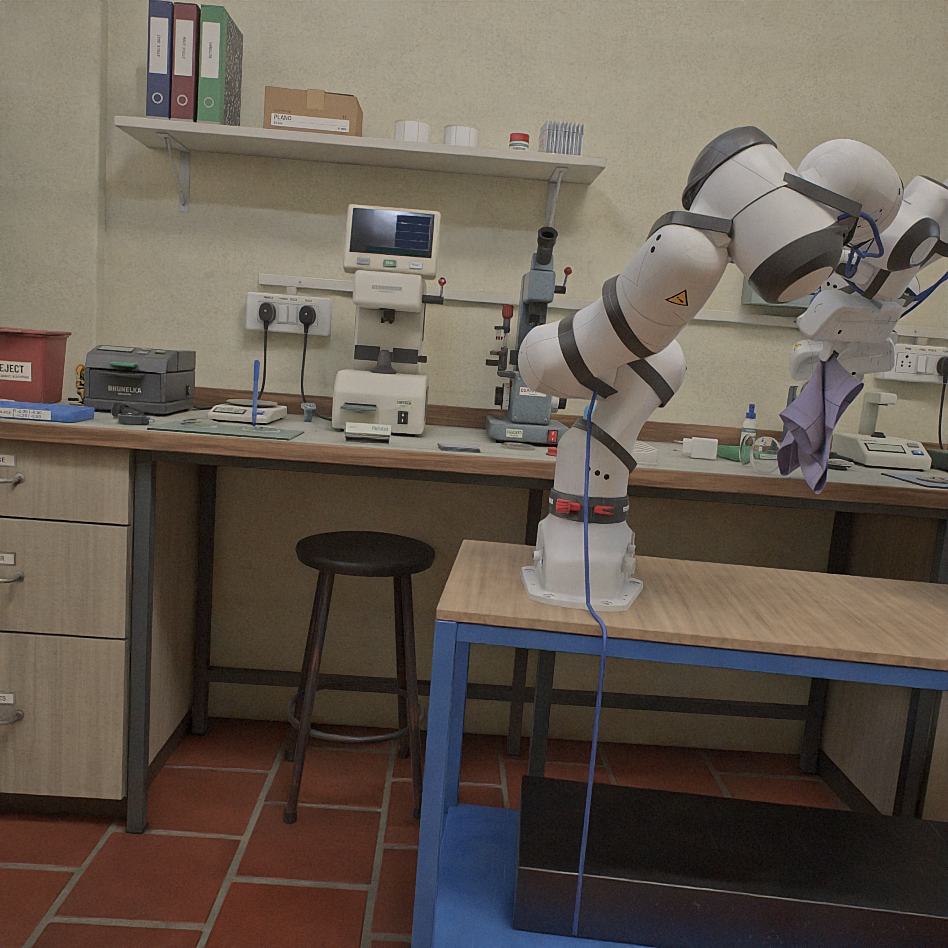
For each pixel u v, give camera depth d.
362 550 1.783
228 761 1.997
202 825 1.731
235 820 1.758
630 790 1.495
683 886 1.232
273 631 2.186
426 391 1.824
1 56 1.936
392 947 1.424
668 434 2.121
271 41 1.985
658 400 1.266
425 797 1.164
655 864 1.279
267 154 1.988
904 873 1.307
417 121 1.876
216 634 2.184
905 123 2.041
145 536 1.602
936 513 1.629
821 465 1.490
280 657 2.196
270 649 2.193
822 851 1.350
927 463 1.893
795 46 2.011
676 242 1.005
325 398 2.091
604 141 2.032
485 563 1.385
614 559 1.204
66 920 1.430
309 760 2.032
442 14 1.985
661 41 2.003
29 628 1.613
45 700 1.633
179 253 2.049
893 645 1.121
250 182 2.029
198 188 2.028
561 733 2.242
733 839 1.364
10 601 1.605
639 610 1.189
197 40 1.815
